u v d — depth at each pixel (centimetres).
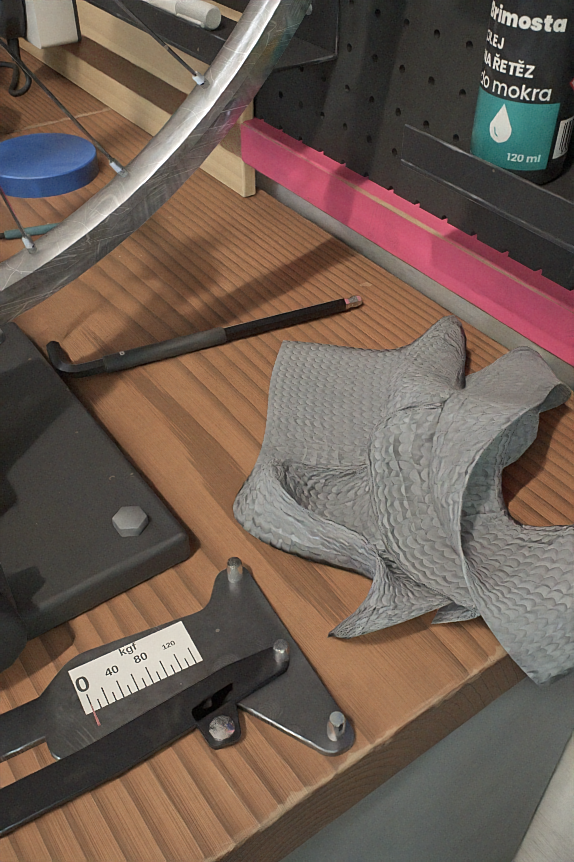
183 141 39.3
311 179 57.4
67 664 33.4
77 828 28.9
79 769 29.8
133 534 36.7
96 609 36.0
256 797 29.8
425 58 46.2
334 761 30.8
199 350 50.5
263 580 37.2
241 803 29.6
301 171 58.0
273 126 61.2
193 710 31.5
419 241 50.5
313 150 58.0
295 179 59.0
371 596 32.1
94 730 31.3
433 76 46.2
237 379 48.4
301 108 57.5
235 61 38.9
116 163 39.1
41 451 41.0
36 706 32.0
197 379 48.3
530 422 35.9
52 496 38.6
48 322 52.8
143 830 28.9
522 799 58.7
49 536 36.8
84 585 34.8
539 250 44.7
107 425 45.2
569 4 32.4
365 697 32.8
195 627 34.8
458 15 43.1
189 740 31.4
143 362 49.0
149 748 30.4
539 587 32.8
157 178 39.6
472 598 32.6
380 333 52.0
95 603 35.7
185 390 47.6
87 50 80.1
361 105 52.2
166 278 56.9
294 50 52.6
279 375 48.4
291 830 30.9
